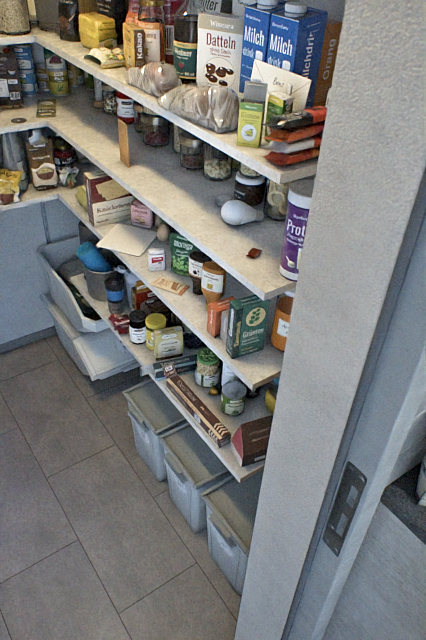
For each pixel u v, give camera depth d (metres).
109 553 1.869
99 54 1.376
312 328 0.780
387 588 1.149
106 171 1.515
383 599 1.175
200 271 1.438
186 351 1.849
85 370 2.422
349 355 0.733
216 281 1.367
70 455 2.177
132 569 1.829
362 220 0.635
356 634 1.322
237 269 1.136
